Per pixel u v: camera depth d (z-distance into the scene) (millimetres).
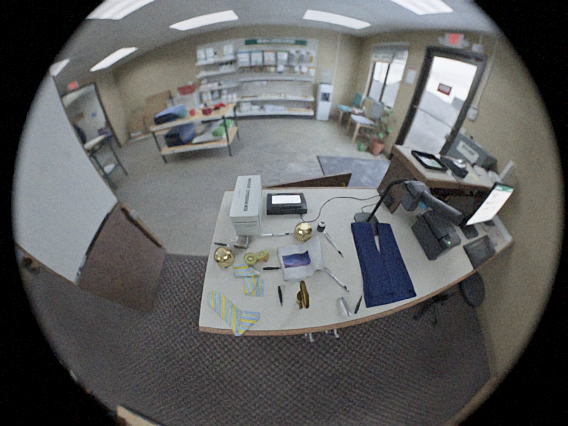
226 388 613
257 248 583
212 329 376
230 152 2369
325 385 663
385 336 870
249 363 765
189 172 2144
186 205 1700
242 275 496
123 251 750
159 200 1736
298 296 378
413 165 528
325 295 473
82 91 1425
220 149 2610
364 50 2544
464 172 484
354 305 446
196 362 707
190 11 987
